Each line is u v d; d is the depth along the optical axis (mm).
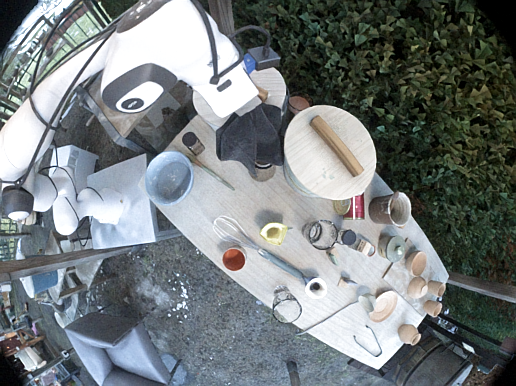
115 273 1422
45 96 117
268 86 482
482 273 527
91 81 719
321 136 464
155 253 1440
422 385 550
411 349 980
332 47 534
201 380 1345
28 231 1428
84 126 1527
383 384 1310
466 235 585
